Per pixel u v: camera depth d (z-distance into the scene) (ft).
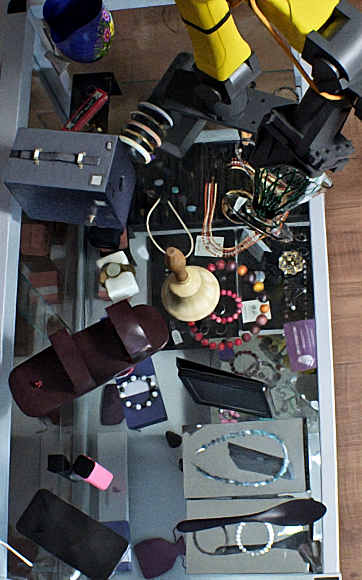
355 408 7.288
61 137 4.555
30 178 4.507
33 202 4.701
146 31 8.735
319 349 4.457
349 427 7.247
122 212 4.739
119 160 4.582
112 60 8.684
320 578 4.104
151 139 5.574
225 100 4.591
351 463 7.152
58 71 5.671
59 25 5.135
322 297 4.538
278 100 4.889
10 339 4.848
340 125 3.868
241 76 4.509
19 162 4.546
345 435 7.231
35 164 4.526
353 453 7.175
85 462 4.116
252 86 5.644
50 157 4.496
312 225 4.667
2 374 4.693
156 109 5.543
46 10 4.914
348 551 6.931
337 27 3.470
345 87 3.498
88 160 4.472
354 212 7.820
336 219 7.825
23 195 4.639
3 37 8.295
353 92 3.612
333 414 4.346
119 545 4.271
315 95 3.777
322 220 4.667
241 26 8.592
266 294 5.492
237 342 5.444
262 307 5.476
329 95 3.676
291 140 3.928
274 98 4.896
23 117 5.251
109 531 4.299
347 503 7.055
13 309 4.927
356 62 3.468
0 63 8.325
